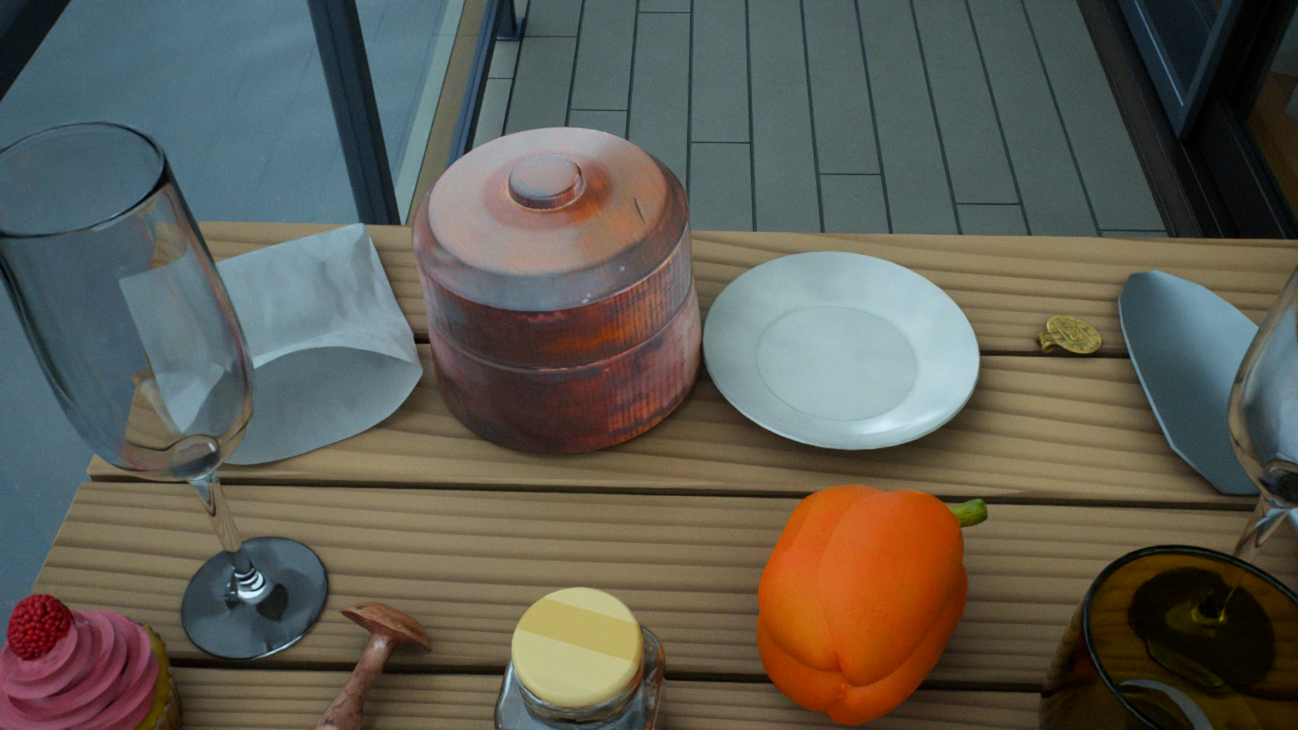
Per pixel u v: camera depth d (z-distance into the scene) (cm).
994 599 49.3
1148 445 54.8
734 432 55.5
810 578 42.1
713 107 196.7
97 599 49.7
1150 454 54.4
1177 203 178.9
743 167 185.7
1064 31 211.0
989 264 63.3
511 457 54.6
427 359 58.9
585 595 40.8
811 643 41.3
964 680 47.0
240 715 46.1
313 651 48.0
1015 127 192.0
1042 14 214.9
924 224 176.0
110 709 41.6
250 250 64.6
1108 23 212.9
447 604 49.4
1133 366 58.2
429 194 52.9
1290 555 50.7
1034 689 47.3
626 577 50.2
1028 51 206.8
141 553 51.3
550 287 48.4
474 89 181.3
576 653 39.3
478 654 47.8
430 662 47.7
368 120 117.4
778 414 54.6
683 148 189.2
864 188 181.9
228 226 65.9
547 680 38.7
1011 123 192.7
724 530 51.8
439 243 50.1
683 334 53.9
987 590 49.6
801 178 183.7
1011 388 57.3
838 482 53.5
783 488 53.4
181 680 47.2
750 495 53.8
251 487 53.6
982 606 49.1
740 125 193.2
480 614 49.0
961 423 55.8
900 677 41.7
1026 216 177.3
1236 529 51.6
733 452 54.7
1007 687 47.3
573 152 53.3
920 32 211.4
